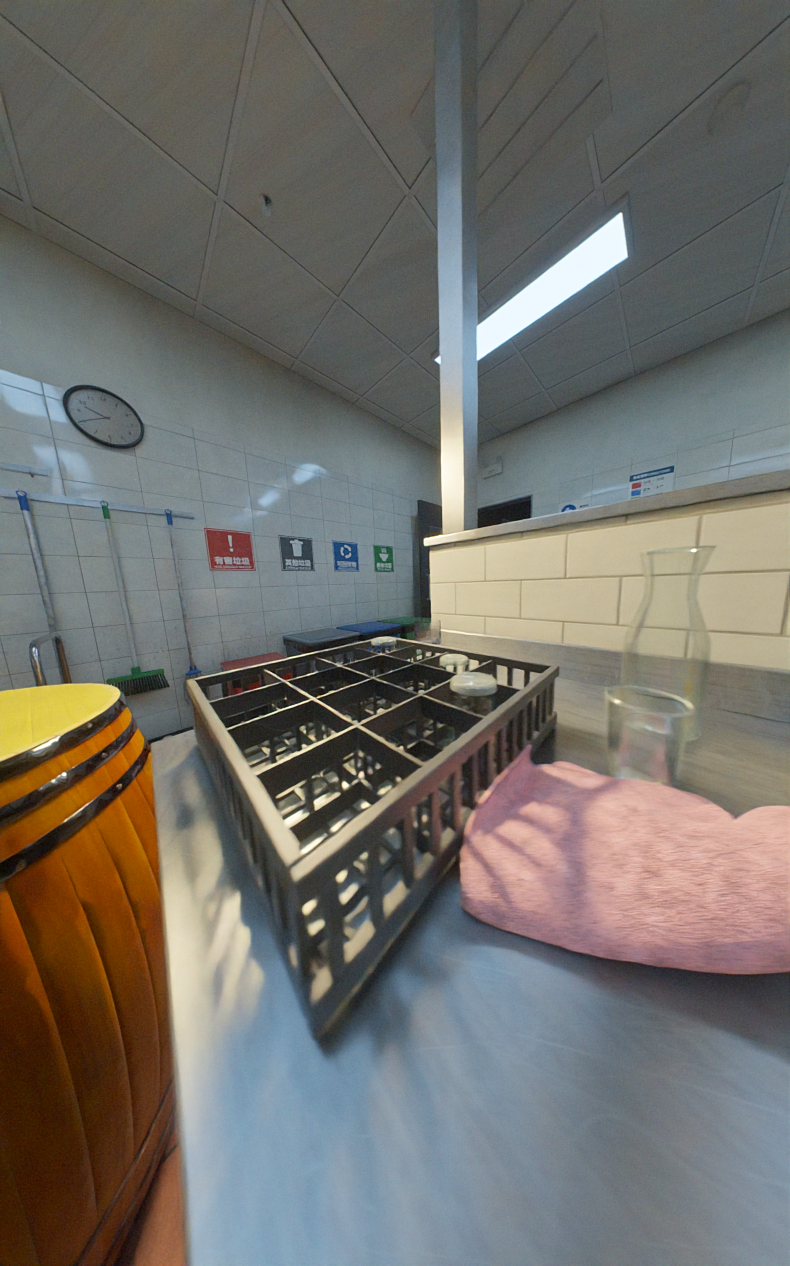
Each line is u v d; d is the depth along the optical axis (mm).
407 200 1238
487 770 254
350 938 166
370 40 873
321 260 1455
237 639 2049
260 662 1825
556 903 172
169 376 1676
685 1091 118
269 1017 143
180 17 827
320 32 857
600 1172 102
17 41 853
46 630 1413
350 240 1376
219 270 1483
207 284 1549
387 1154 107
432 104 989
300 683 413
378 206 1256
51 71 904
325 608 2559
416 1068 126
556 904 172
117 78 921
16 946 316
